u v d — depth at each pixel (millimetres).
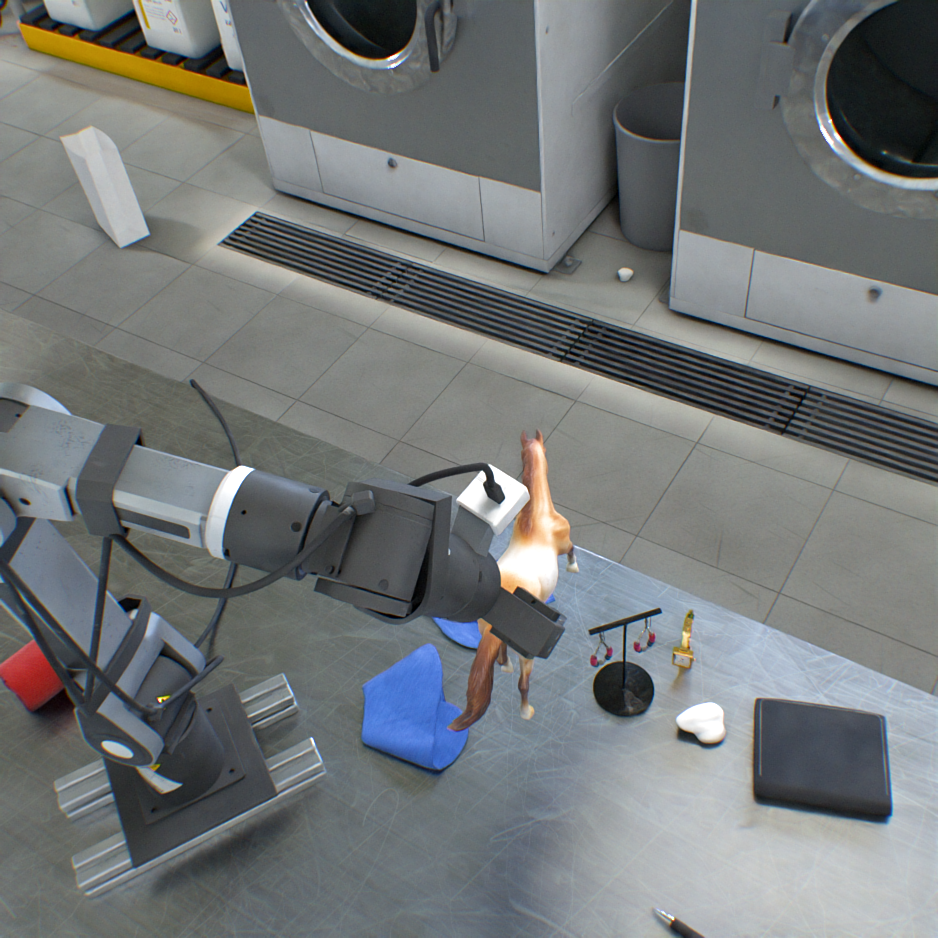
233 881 958
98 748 885
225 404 1375
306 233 3100
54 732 1075
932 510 2226
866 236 2273
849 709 998
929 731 997
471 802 986
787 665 1053
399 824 978
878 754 967
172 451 1325
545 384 2578
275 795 971
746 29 2115
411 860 955
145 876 969
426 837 968
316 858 964
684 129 2330
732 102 2230
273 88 2929
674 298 2660
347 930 921
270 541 634
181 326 2846
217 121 3543
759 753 976
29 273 3058
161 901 953
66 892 967
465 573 703
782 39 2060
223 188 3275
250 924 932
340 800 998
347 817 987
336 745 1036
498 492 715
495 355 2664
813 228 2325
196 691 1091
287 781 985
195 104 3627
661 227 2821
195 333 2822
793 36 2032
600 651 1080
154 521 656
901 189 2117
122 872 961
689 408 2481
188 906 948
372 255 3006
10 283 3033
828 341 2504
